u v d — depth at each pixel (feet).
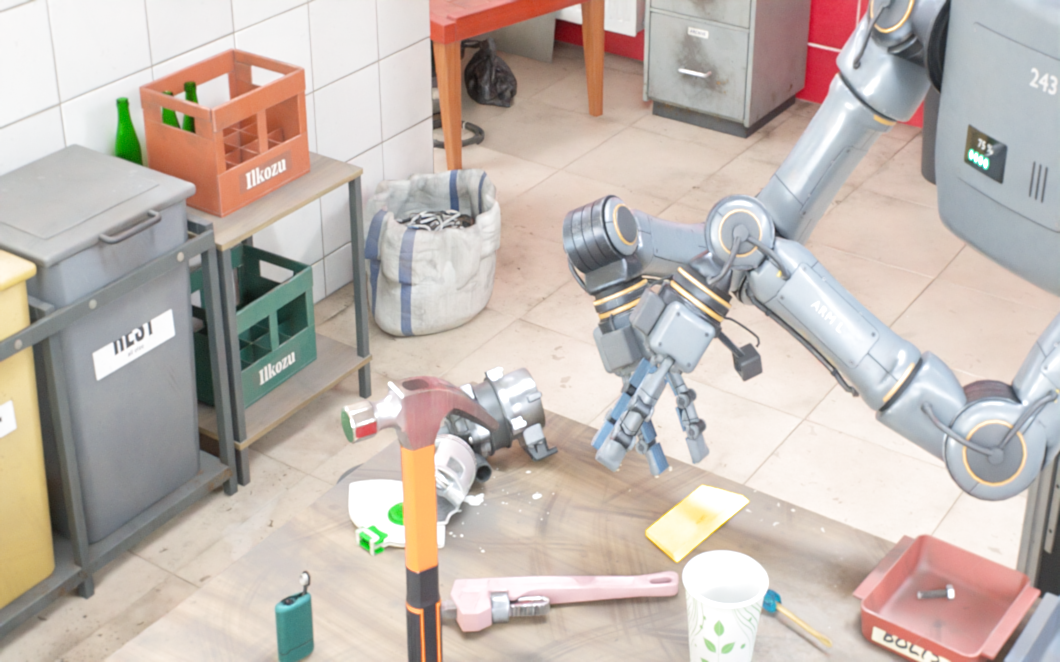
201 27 11.485
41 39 10.299
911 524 10.744
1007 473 4.959
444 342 12.829
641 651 5.135
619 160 15.970
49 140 10.555
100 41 10.720
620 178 15.595
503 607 5.197
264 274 12.727
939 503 10.952
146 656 5.108
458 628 5.230
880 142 16.383
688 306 5.038
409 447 4.369
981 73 5.419
